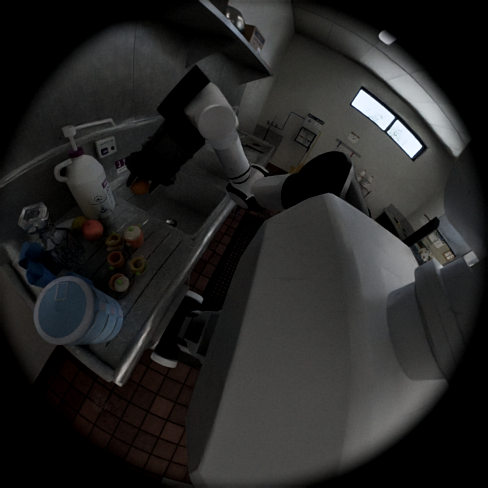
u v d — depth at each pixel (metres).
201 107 0.172
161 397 0.752
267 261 0.094
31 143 0.225
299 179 0.216
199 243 0.584
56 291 0.196
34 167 0.261
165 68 0.507
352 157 2.559
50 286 0.197
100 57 0.244
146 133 0.680
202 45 0.480
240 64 0.995
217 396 0.053
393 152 2.078
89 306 0.217
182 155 0.251
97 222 0.442
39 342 0.433
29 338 0.369
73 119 0.319
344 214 0.096
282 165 3.324
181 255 0.564
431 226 0.109
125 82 0.401
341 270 0.066
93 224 0.424
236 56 0.768
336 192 0.151
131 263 0.440
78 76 0.233
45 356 0.470
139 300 0.421
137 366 0.821
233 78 1.077
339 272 0.066
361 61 1.201
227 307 0.140
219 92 0.188
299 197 0.197
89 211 0.461
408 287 0.050
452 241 1.492
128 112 0.520
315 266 0.075
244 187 0.405
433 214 2.031
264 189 0.337
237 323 0.080
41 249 0.307
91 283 0.375
